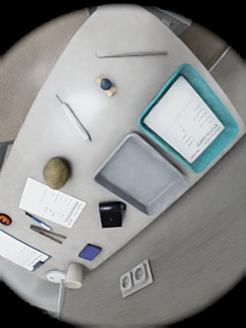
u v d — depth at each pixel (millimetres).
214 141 428
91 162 440
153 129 398
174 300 332
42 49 842
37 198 481
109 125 394
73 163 437
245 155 404
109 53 318
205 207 429
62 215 522
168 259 428
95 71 334
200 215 428
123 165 449
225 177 426
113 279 564
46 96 349
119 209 488
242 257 271
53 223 541
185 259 384
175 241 447
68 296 750
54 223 542
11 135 1081
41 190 468
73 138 403
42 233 553
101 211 487
